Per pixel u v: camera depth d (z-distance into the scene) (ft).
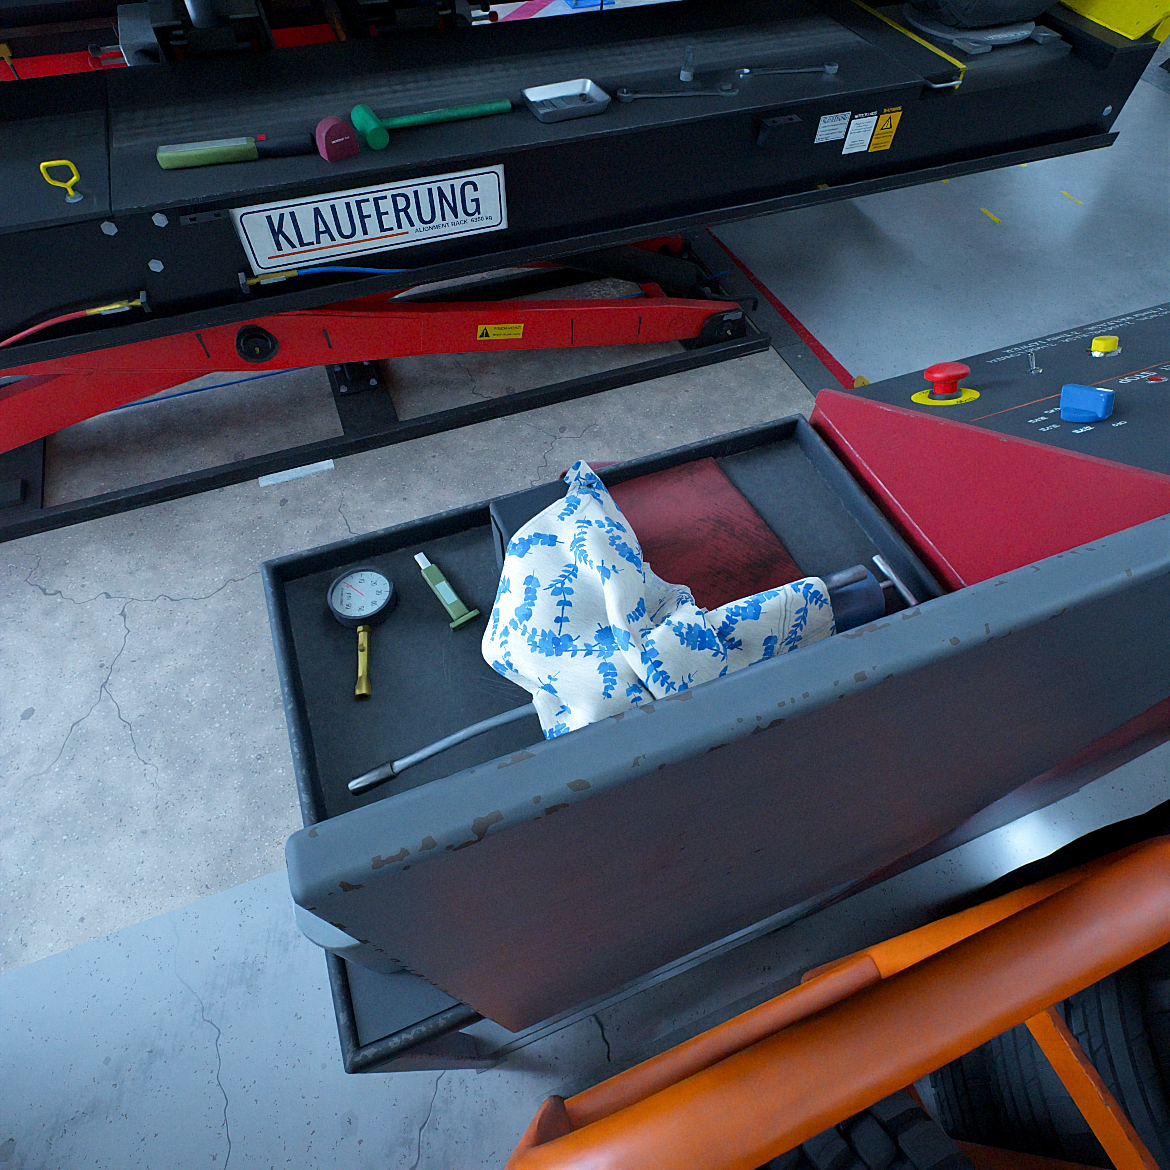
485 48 5.829
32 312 4.591
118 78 5.354
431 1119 3.837
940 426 2.107
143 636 5.472
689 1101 1.222
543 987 1.167
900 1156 2.185
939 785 1.015
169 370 5.547
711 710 0.424
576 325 6.675
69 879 4.478
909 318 7.984
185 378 5.850
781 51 5.934
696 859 0.717
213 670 5.322
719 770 0.463
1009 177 9.871
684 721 0.419
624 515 2.456
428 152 4.816
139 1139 3.761
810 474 2.599
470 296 7.920
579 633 1.893
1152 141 10.592
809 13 6.441
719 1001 4.180
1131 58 6.276
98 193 4.424
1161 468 1.652
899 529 2.415
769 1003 3.137
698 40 6.026
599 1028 4.090
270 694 5.223
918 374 2.659
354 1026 1.533
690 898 0.960
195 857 4.569
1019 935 1.379
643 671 1.792
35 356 4.701
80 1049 3.977
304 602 2.237
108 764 4.900
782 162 5.785
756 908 1.572
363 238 4.996
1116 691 0.927
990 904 2.369
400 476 6.467
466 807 0.388
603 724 0.418
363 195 4.774
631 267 7.149
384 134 4.758
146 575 5.792
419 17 5.932
